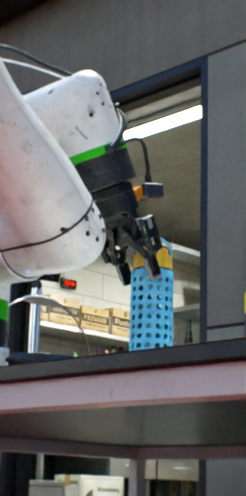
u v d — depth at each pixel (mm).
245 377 880
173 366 949
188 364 933
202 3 3225
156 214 6826
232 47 3079
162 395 950
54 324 6178
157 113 4994
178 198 6442
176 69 3246
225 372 898
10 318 3608
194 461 6488
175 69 3250
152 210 6732
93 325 6495
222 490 2723
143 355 967
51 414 1592
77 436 2204
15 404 1113
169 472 6284
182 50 3246
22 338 3602
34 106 1507
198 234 7317
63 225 1274
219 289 2895
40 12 3911
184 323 7595
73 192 1276
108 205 1497
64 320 6304
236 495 2684
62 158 1269
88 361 1024
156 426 1802
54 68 1586
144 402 978
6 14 4010
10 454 3465
